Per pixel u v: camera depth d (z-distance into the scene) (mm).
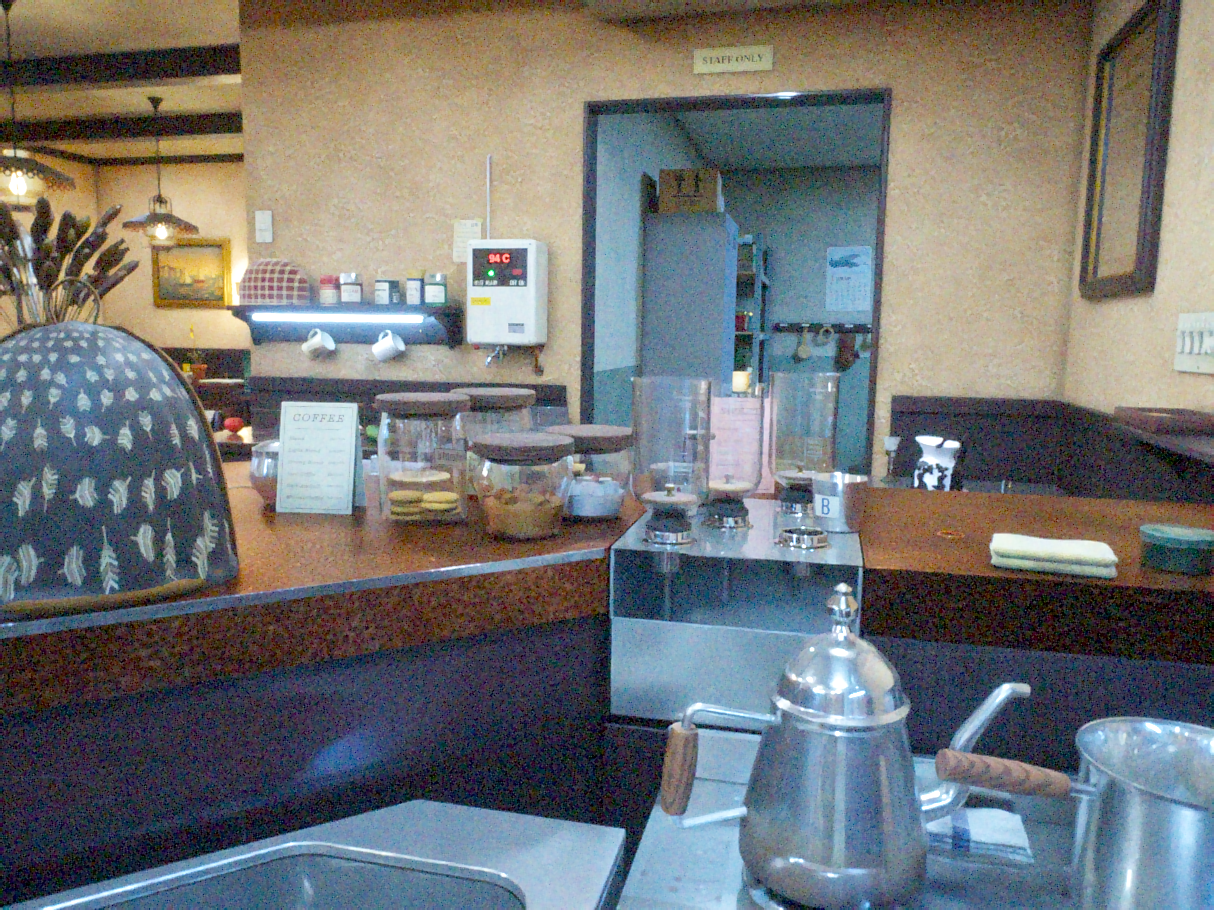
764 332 6004
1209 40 1867
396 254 3367
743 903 735
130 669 729
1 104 5764
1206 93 1870
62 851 730
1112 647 848
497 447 955
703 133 5276
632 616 1066
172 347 7663
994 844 812
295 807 826
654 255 4246
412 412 1015
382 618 833
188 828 779
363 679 845
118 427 731
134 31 4281
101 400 726
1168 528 915
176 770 768
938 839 822
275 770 812
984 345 2929
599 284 3467
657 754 970
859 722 689
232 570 820
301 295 3343
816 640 735
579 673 970
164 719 758
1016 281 2884
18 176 3739
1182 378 1927
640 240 4174
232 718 787
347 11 3298
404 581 838
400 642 845
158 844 768
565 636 955
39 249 894
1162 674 842
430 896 757
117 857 752
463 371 3361
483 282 3123
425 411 1016
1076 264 2798
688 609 1281
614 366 3775
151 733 754
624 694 970
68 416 713
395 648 858
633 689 967
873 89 2903
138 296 7701
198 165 7418
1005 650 873
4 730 699
